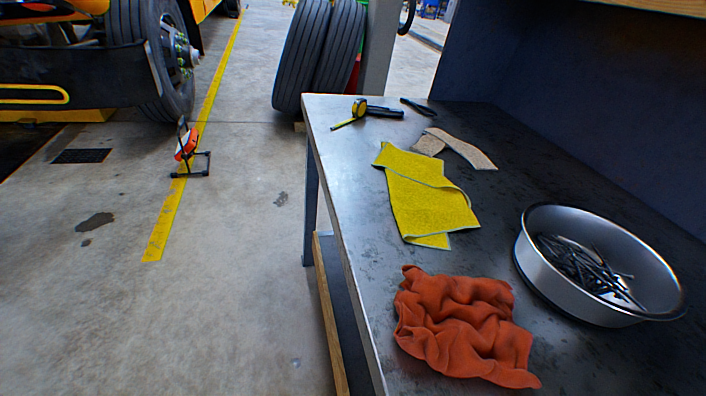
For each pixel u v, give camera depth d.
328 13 2.107
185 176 1.844
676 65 0.581
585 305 0.352
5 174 1.647
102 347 1.023
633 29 0.648
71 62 1.245
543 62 0.875
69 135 2.041
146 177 1.788
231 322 1.157
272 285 1.312
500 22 0.898
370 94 2.532
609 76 0.703
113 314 1.118
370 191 0.549
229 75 3.449
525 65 0.938
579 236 0.487
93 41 1.858
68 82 1.284
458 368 0.295
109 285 1.209
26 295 1.128
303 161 2.162
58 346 1.005
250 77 3.485
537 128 0.910
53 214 1.465
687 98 0.569
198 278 1.291
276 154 2.190
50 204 1.515
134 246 1.379
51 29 2.114
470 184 0.615
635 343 0.364
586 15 0.745
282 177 1.970
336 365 0.869
